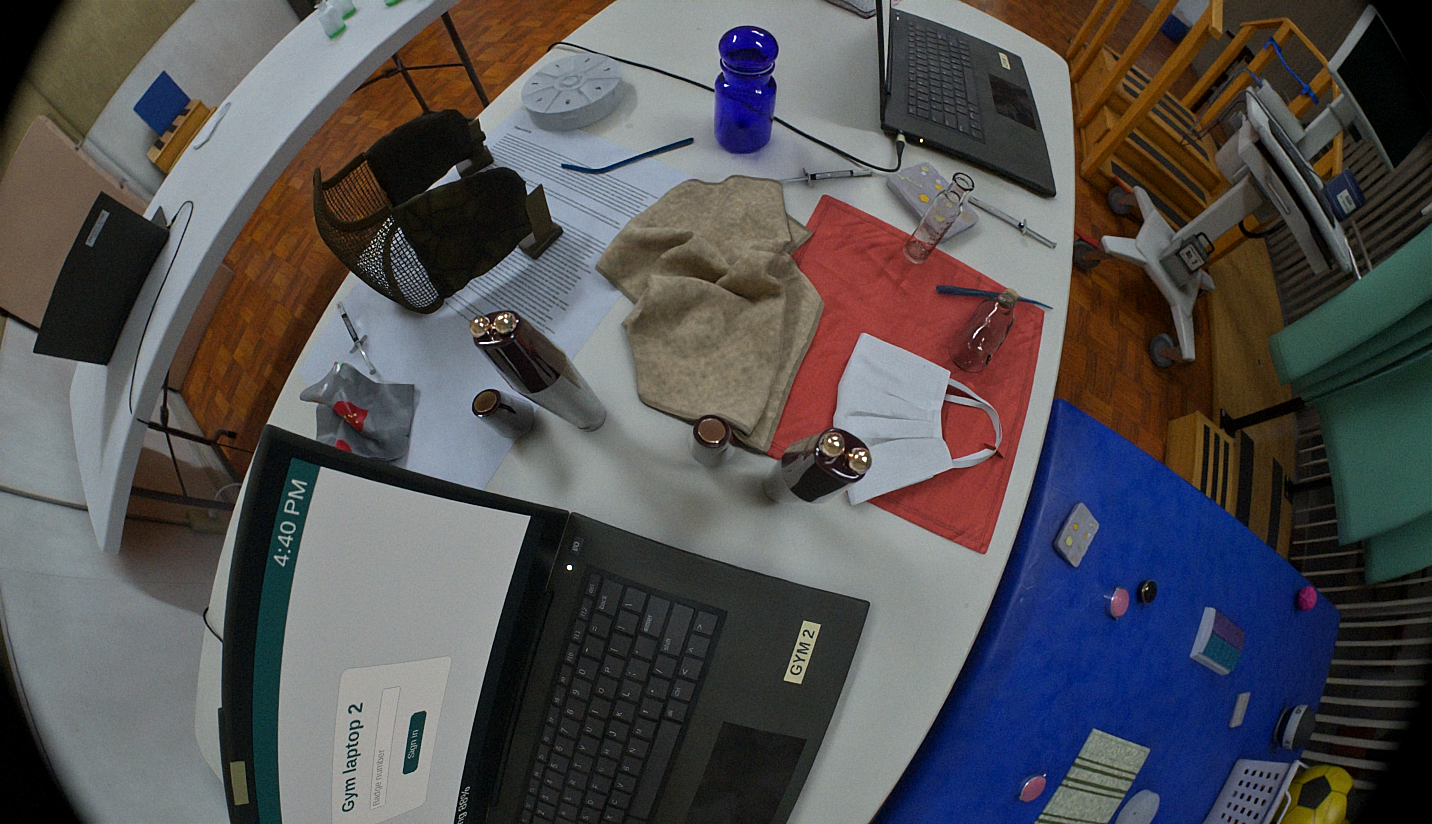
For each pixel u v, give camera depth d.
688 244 0.371
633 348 0.377
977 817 0.466
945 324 0.396
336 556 0.147
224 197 0.472
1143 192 1.182
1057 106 0.511
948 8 0.579
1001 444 0.363
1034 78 0.530
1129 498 0.612
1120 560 0.582
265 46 1.235
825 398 0.376
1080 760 0.476
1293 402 0.736
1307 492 0.941
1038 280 0.415
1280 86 0.987
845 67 0.500
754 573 0.325
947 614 0.328
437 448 0.361
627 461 0.362
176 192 0.503
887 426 0.356
